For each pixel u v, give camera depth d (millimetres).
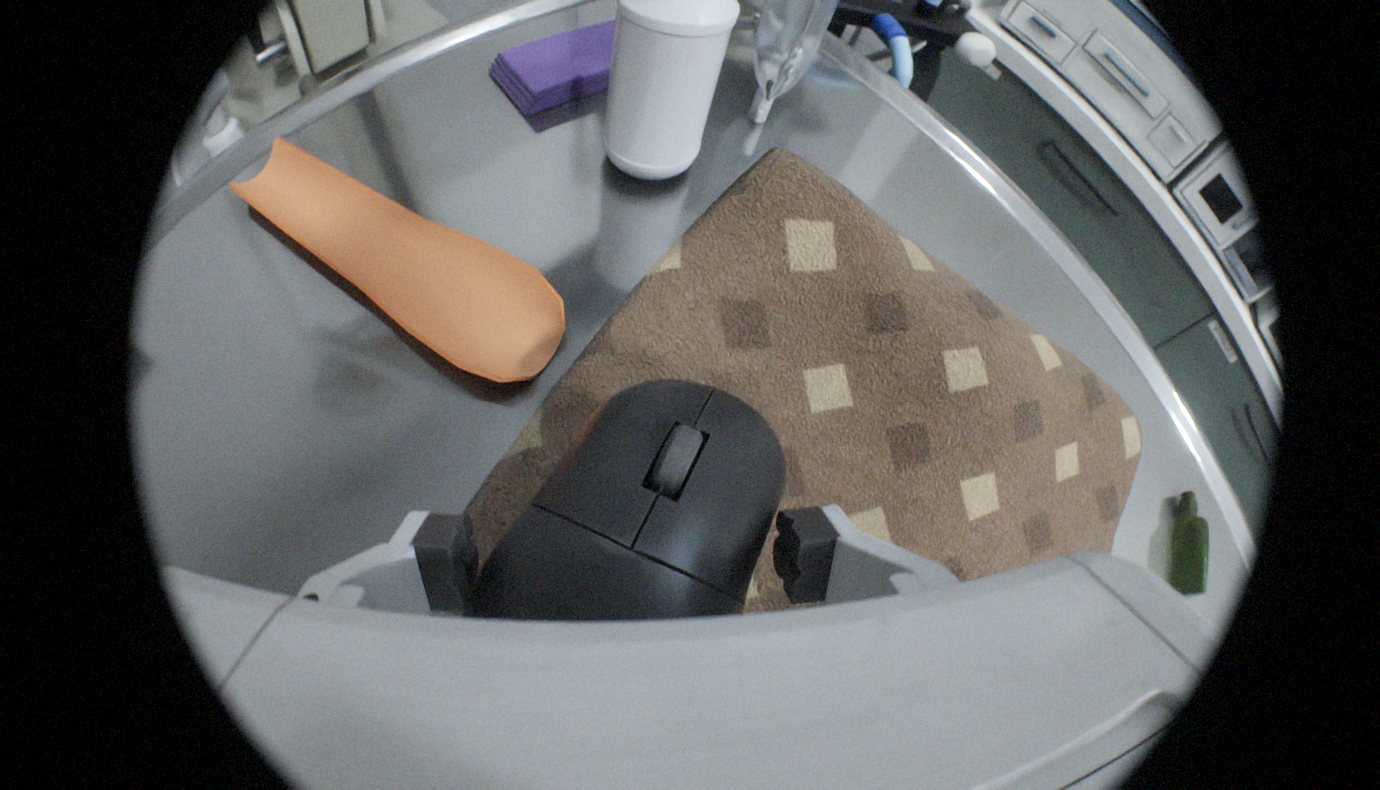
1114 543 252
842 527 110
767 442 129
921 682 55
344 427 193
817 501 202
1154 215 690
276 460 179
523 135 273
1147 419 301
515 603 96
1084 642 56
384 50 443
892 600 72
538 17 326
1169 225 673
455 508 192
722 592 108
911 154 340
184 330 184
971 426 215
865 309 221
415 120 264
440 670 52
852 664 59
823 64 366
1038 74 714
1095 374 243
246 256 208
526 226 249
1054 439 224
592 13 339
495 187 255
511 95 280
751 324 218
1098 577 71
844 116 340
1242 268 602
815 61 365
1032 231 341
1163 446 296
